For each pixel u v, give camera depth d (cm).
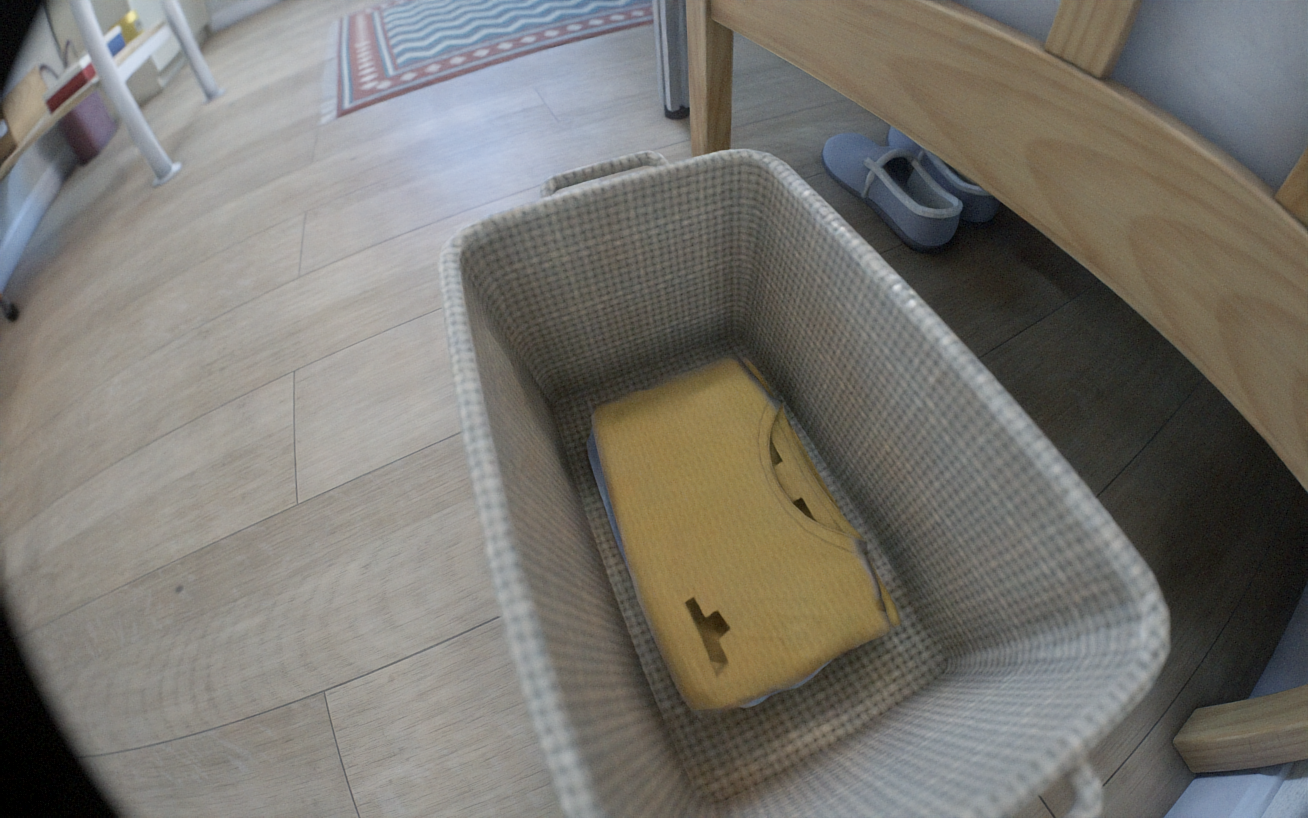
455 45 113.2
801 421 46.9
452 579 38.9
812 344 40.5
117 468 42.3
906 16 30.9
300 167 81.2
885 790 19.6
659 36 74.6
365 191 74.3
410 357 53.3
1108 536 19.8
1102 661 18.9
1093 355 53.4
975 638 30.8
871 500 39.1
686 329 50.3
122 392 49.3
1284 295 17.1
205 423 47.1
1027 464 23.3
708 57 56.4
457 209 70.0
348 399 49.7
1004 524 25.9
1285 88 15.4
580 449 45.9
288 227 69.4
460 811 28.0
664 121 84.8
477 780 29.6
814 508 37.6
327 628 35.4
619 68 100.0
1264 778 18.8
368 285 60.5
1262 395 19.5
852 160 69.3
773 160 37.4
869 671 34.5
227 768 26.2
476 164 77.5
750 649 31.1
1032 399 49.8
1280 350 18.0
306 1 188.7
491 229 33.5
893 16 31.8
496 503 21.2
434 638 35.9
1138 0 18.6
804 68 42.9
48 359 52.8
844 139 72.7
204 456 44.5
